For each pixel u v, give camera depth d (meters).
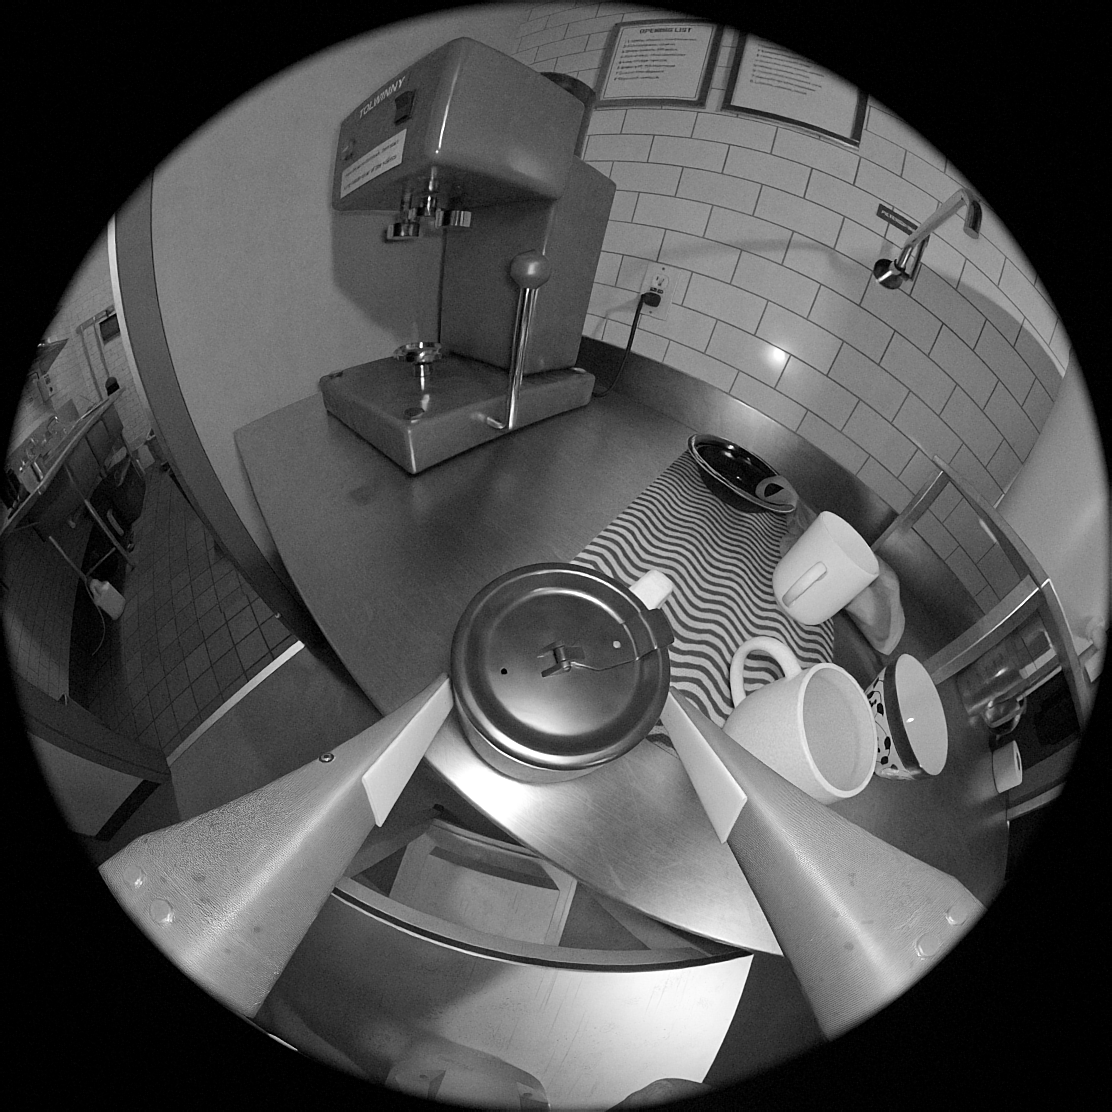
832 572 0.206
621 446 0.439
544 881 0.472
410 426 0.273
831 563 0.205
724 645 0.238
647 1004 0.068
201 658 0.741
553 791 0.151
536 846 0.128
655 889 0.112
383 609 0.209
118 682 0.435
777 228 0.249
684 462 0.447
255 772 0.589
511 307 0.348
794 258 0.269
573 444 0.415
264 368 0.404
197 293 0.181
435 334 0.713
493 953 0.106
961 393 0.181
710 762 0.064
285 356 0.429
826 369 0.352
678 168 0.253
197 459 0.360
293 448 0.319
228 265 0.197
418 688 0.178
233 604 0.943
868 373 0.302
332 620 0.193
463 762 0.154
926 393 0.237
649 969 0.097
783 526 0.391
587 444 0.423
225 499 0.462
